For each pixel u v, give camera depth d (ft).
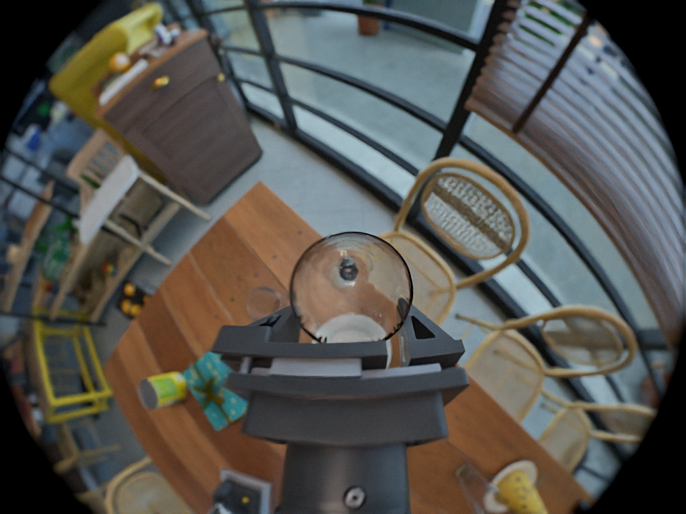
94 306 3.739
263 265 1.620
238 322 1.512
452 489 1.004
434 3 4.858
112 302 4.364
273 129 5.342
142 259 4.613
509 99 0.981
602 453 1.975
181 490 1.086
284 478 0.194
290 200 4.599
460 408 1.206
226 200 4.786
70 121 4.877
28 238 1.625
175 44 1.792
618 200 0.721
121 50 1.733
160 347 1.495
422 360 0.343
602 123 0.590
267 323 0.399
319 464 0.185
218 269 1.644
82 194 2.386
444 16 5.151
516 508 0.660
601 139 0.654
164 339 1.513
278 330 0.355
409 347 0.352
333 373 0.265
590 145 0.742
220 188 4.564
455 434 1.152
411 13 5.874
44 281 2.218
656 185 0.448
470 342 3.492
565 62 0.512
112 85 1.753
